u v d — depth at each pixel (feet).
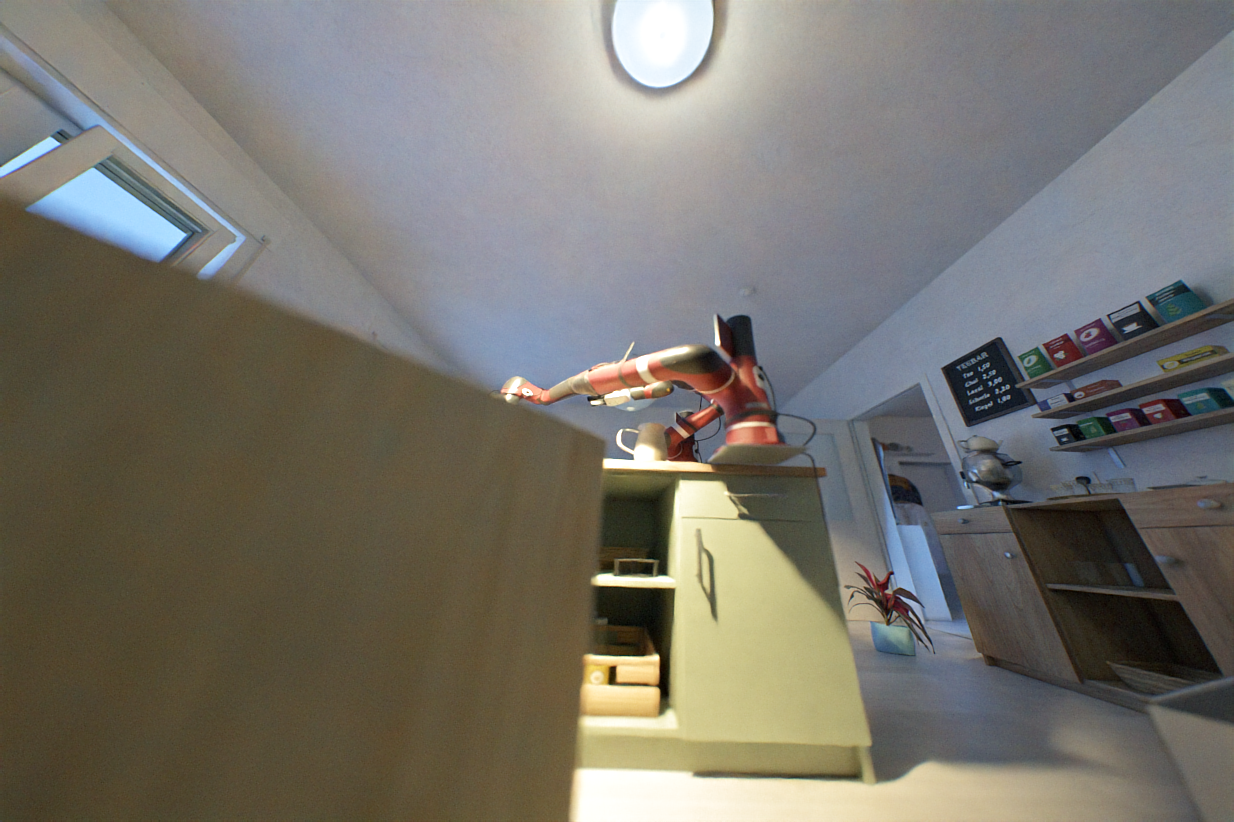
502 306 10.027
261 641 0.760
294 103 5.459
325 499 0.902
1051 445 5.981
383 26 4.603
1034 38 4.516
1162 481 4.729
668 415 16.819
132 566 0.649
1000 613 5.293
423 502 1.100
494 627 1.204
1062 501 4.692
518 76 5.053
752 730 2.648
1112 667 4.245
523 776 1.175
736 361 3.639
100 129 4.469
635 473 3.625
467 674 1.098
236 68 5.069
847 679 2.808
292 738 0.766
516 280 9.009
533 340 11.669
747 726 2.658
